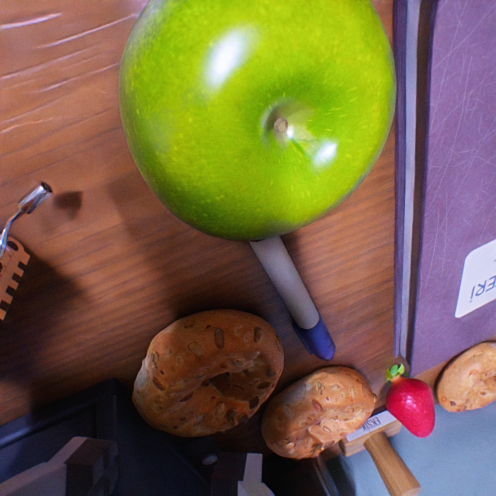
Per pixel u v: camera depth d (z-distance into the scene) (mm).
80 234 148
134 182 143
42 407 194
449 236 187
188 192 86
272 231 97
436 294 214
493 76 140
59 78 115
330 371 255
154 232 158
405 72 149
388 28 140
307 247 192
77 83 118
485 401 346
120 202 146
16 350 169
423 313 221
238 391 210
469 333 257
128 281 168
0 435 187
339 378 248
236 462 112
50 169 130
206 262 176
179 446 258
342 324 240
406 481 280
